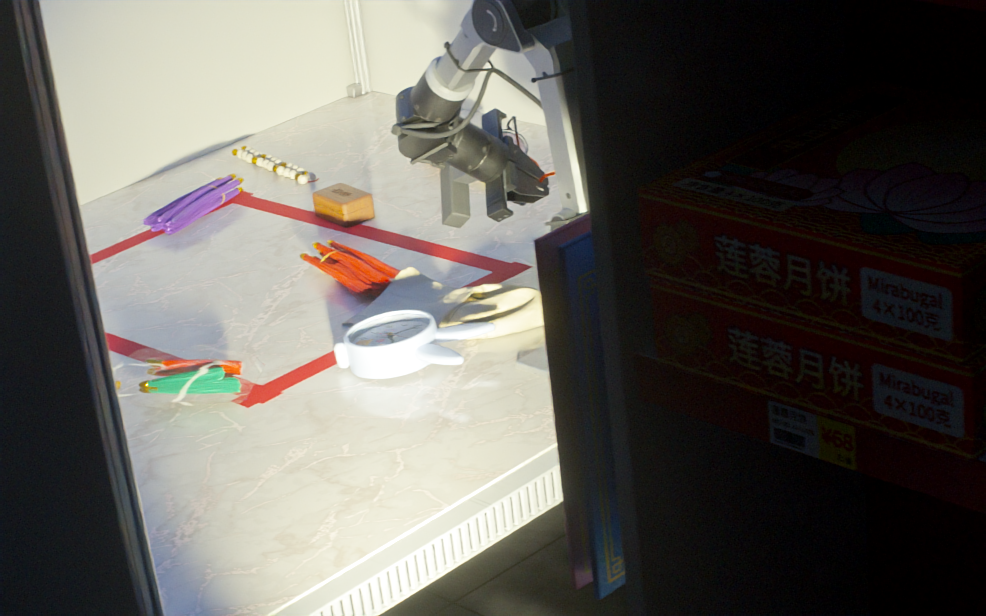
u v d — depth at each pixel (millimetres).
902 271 1164
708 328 1295
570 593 3289
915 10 1395
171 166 3192
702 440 1434
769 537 1517
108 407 1796
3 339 1853
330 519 2136
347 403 2378
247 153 3177
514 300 2522
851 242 1184
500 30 2265
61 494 1884
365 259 2691
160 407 2422
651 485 1405
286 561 2067
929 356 1172
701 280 1285
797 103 1426
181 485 2239
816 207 1235
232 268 2791
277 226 2915
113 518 1831
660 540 1426
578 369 1400
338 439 2298
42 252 1746
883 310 1185
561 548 3419
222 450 2304
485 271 2685
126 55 3086
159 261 2844
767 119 1406
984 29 1360
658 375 1351
